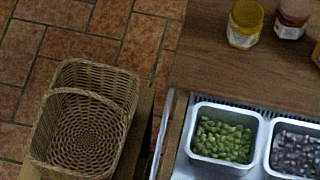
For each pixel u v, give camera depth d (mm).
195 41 1481
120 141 2263
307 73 1455
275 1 1547
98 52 3032
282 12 1433
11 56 2998
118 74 2245
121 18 3130
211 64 1454
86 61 2236
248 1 1438
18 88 2921
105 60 3013
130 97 2286
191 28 1498
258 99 1417
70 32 3077
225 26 1505
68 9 3140
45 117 2182
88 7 3152
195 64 1452
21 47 3024
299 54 1478
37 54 3013
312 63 1468
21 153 2771
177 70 1442
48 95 2080
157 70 3001
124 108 2324
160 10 3164
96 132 2275
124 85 2269
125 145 2263
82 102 2328
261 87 1432
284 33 1468
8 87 2921
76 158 2224
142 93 2365
